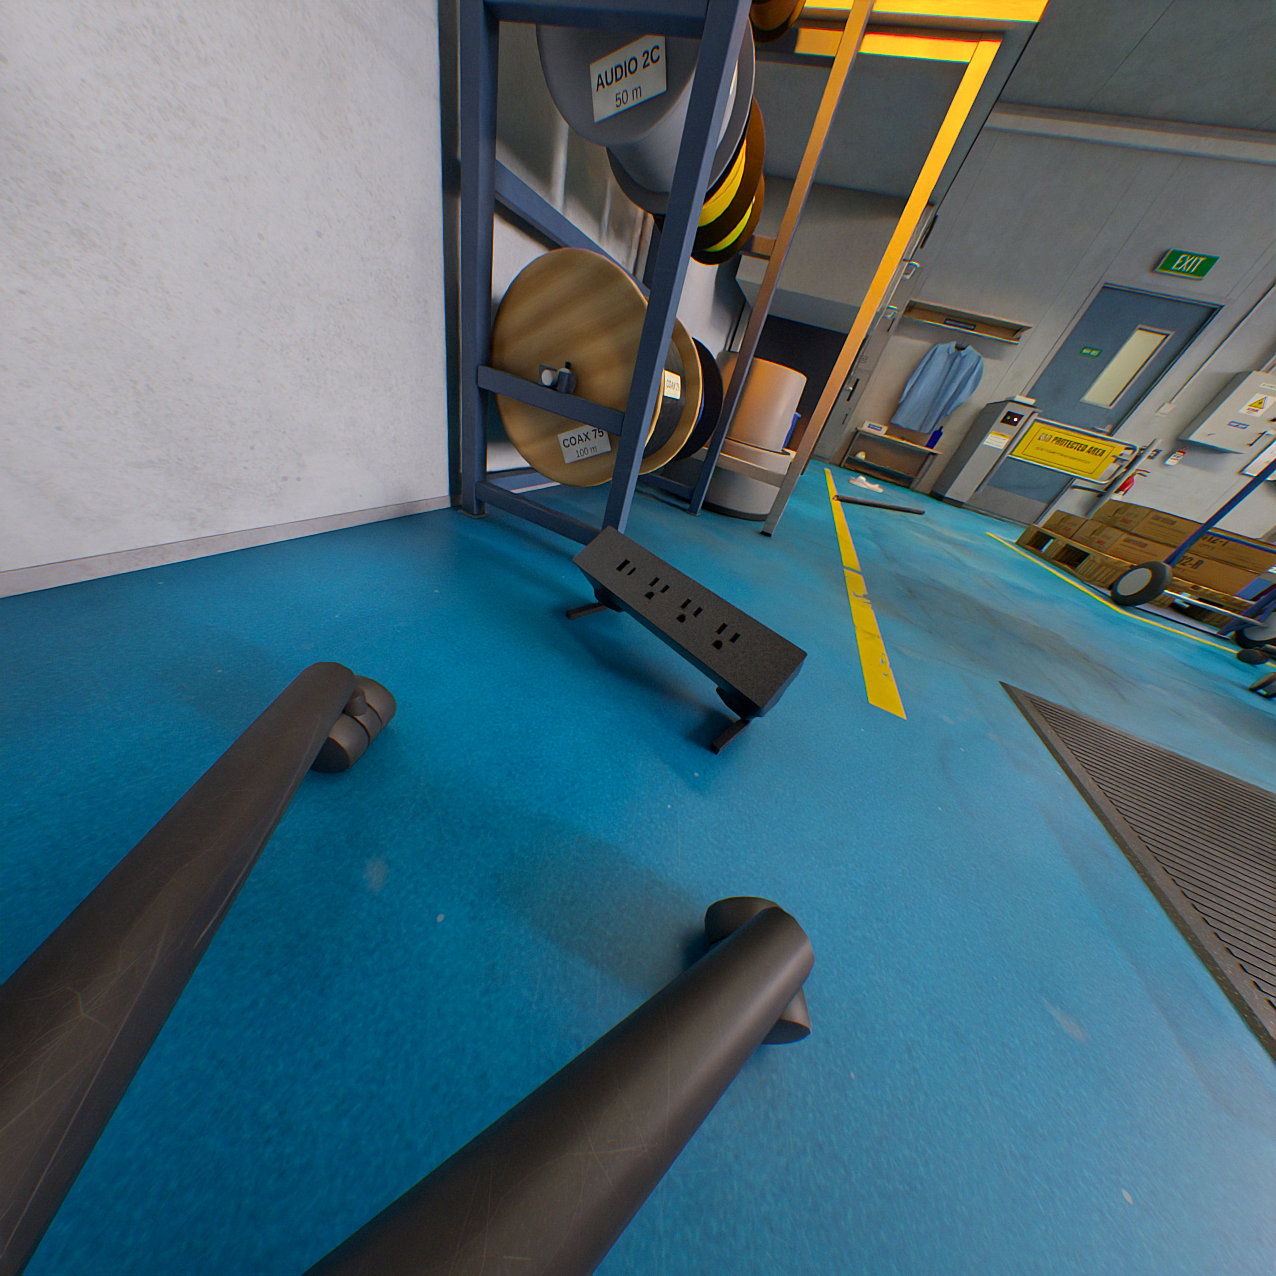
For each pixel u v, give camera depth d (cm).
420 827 24.4
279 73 31.8
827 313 132.1
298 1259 12.8
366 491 52.8
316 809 23.7
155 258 30.1
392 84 38.2
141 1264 12.1
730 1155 16.9
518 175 53.6
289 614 36.5
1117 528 190.2
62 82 24.4
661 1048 12.5
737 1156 16.9
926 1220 16.8
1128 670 89.3
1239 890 38.1
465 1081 16.7
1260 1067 25.4
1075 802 43.6
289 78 32.4
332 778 25.5
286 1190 13.7
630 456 50.4
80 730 24.0
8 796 20.5
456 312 53.7
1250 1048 26.3
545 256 48.2
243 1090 15.1
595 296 48.1
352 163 38.0
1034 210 337.7
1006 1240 16.9
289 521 46.0
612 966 21.2
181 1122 14.2
